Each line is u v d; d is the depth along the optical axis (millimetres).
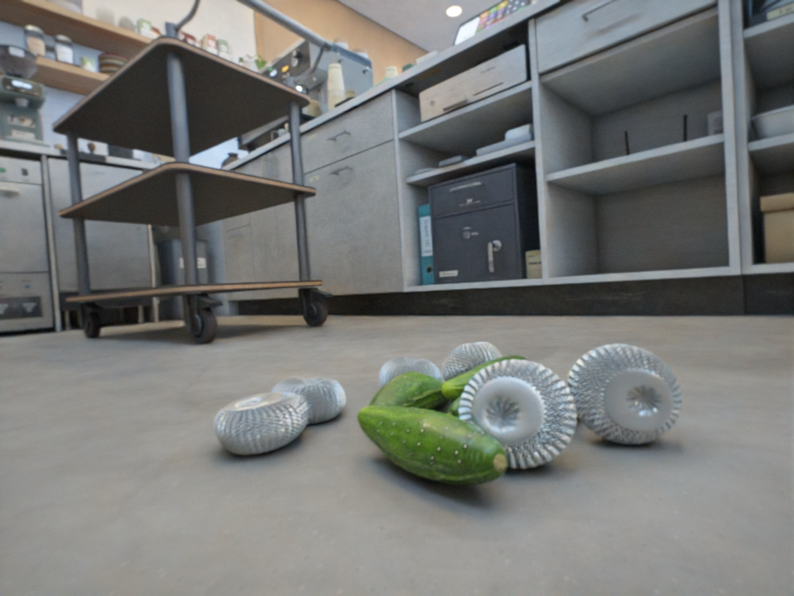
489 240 1456
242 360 814
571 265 1419
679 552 184
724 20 967
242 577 186
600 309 1246
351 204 1870
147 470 311
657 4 1053
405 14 4660
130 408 497
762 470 252
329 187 1967
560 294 1324
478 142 1774
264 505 248
